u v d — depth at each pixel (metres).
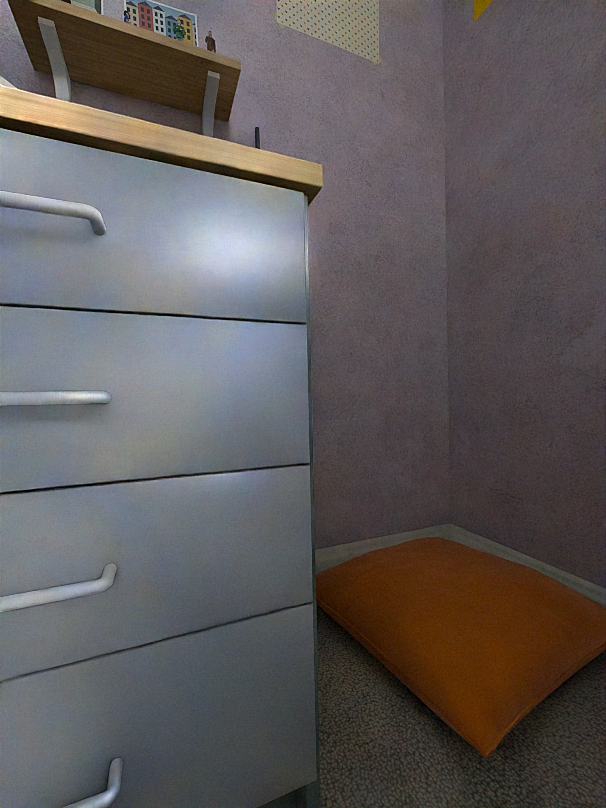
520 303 0.870
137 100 0.766
